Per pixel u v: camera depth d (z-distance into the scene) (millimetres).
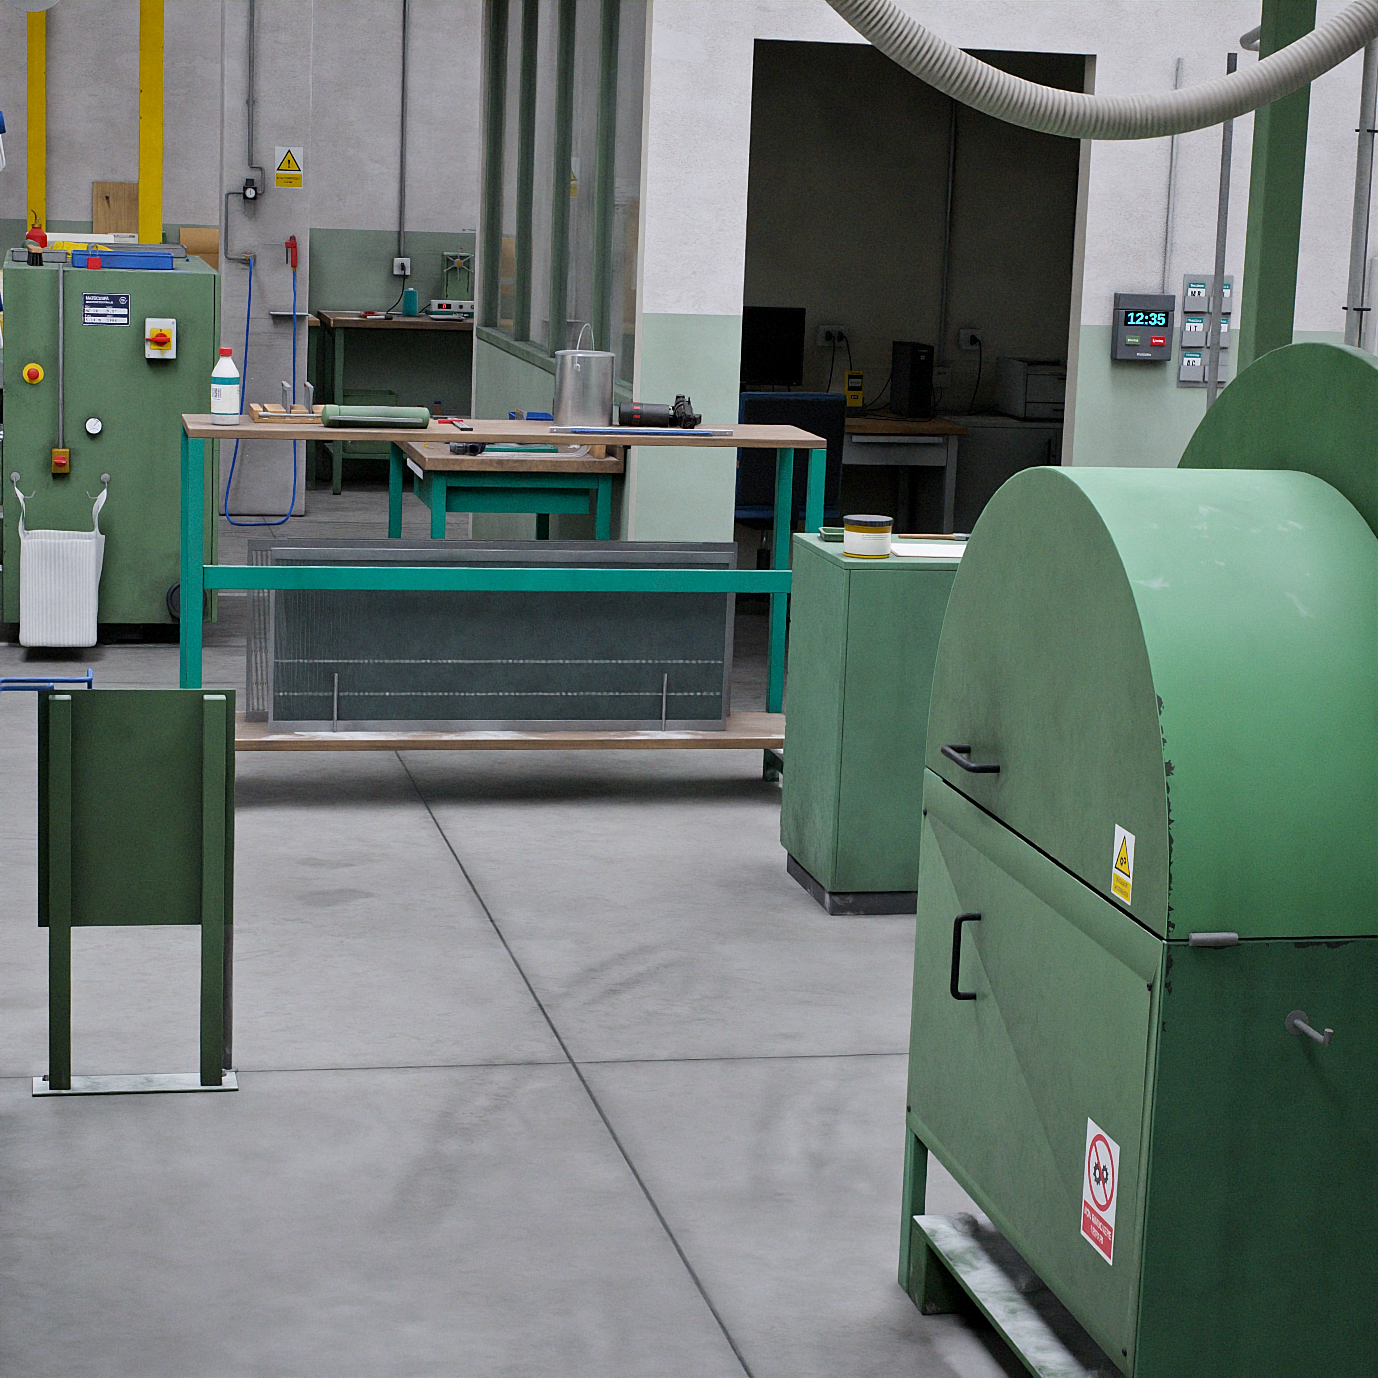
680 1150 5417
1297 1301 3802
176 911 5623
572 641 8159
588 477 9030
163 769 5569
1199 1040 3707
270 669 7998
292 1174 5214
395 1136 5433
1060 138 12461
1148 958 3724
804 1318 4659
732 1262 4882
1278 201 4998
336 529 13742
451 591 8056
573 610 8136
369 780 8423
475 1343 4512
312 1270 4777
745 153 8762
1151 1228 3740
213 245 15159
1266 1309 3795
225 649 10456
